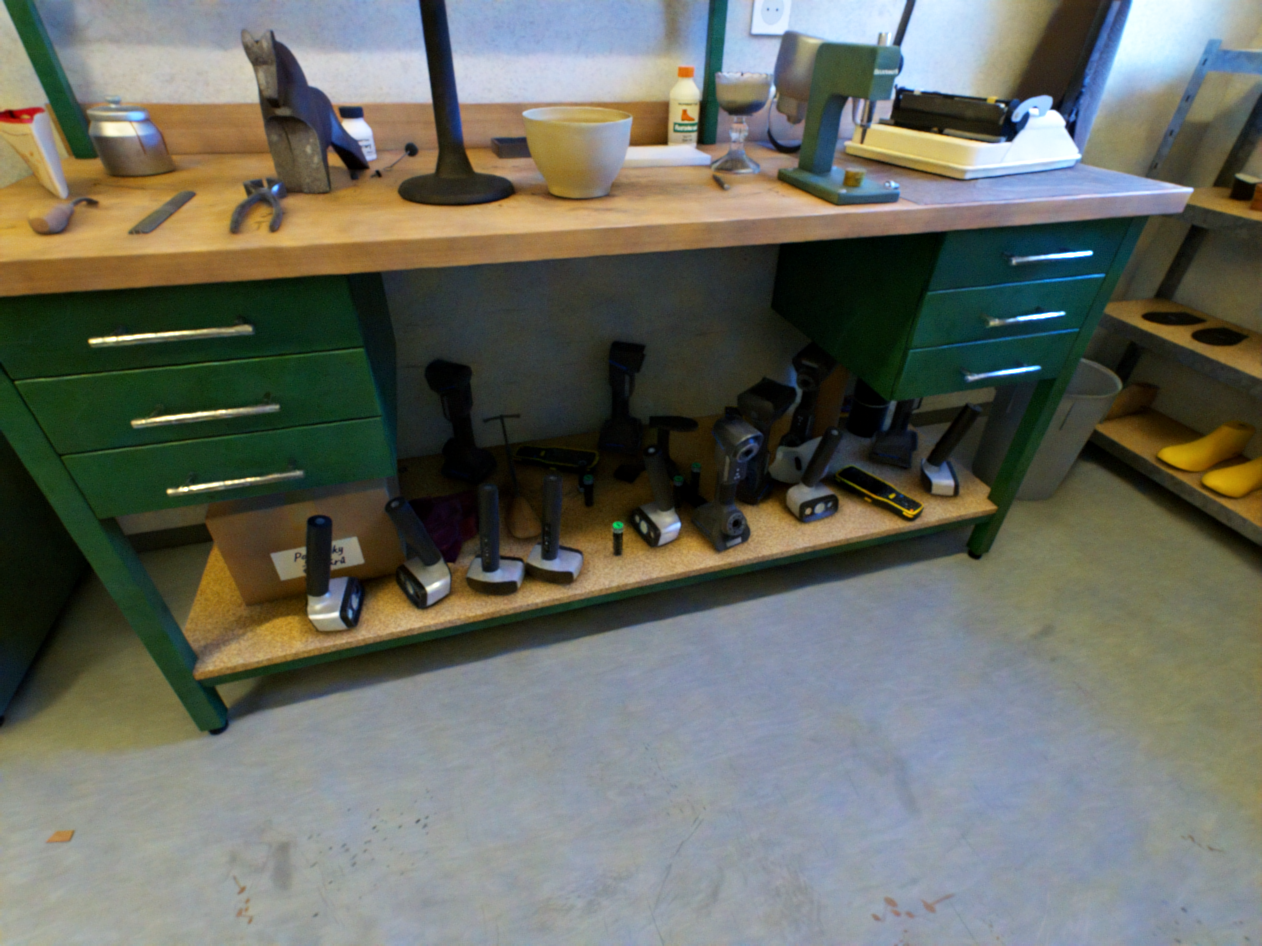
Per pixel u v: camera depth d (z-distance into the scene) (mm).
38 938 947
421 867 1031
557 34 1244
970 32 1478
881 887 1023
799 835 1084
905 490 1585
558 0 1215
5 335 747
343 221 836
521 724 1239
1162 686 1347
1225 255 1835
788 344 1825
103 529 914
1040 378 1317
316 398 895
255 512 1129
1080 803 1141
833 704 1291
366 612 1227
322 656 1179
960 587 1566
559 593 1278
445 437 1671
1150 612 1515
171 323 789
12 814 1088
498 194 941
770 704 1288
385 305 1297
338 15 1135
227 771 1153
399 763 1171
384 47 1178
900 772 1179
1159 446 1889
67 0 1030
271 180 928
